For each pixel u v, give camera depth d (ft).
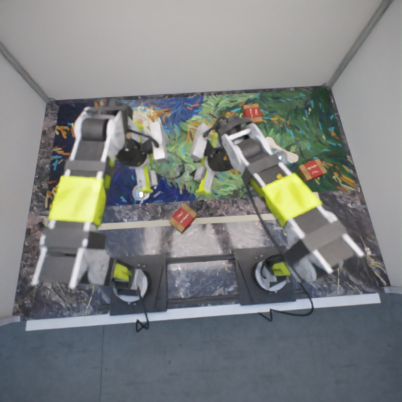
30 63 2.755
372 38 2.602
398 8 2.264
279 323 5.125
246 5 2.317
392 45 2.357
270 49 2.803
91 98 3.344
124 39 2.559
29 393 4.716
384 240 2.624
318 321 5.140
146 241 2.717
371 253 2.683
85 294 2.537
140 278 2.136
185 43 2.653
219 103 3.321
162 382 4.781
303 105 3.316
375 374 4.837
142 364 4.878
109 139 1.316
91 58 2.749
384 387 4.768
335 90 3.318
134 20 2.377
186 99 3.341
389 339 5.036
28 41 2.505
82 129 1.318
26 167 2.832
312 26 2.569
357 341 5.022
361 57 2.784
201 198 2.880
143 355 4.928
